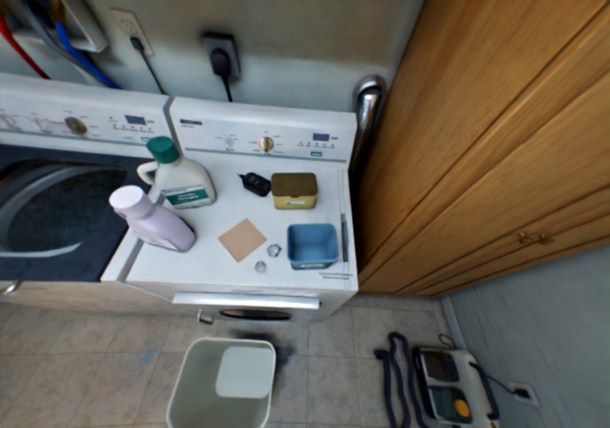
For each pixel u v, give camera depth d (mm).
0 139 935
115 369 1307
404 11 732
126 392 1258
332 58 843
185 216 803
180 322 1441
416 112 692
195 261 718
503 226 707
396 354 1420
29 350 1343
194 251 735
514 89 384
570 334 911
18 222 939
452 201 613
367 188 1130
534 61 359
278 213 834
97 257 700
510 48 400
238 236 771
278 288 711
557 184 537
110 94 857
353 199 1409
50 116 871
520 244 806
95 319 1430
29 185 945
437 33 620
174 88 967
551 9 347
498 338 1188
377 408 1279
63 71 946
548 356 978
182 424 865
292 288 704
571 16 322
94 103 837
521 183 536
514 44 394
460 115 500
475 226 714
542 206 611
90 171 1051
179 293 784
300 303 789
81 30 819
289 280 703
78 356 1333
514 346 1110
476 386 1147
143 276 685
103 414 1214
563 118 396
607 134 424
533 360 1032
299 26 768
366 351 1417
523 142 441
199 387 1078
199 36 808
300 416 1240
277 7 732
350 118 887
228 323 1451
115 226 758
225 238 764
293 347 1402
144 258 714
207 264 715
